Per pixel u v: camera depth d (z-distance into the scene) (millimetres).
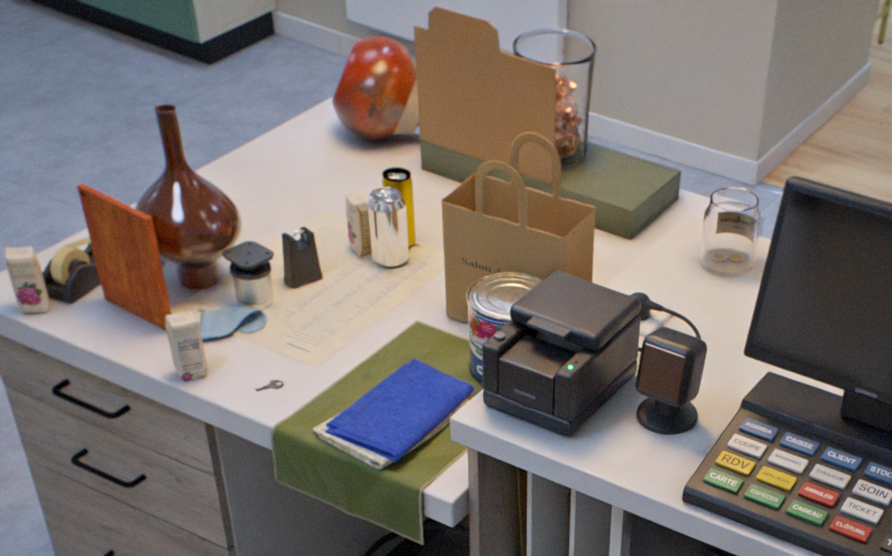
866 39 4859
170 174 2370
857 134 4732
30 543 3101
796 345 1859
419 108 2775
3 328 2430
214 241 2397
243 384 2295
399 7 4671
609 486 1910
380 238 2533
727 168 4461
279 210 2709
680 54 4342
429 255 2616
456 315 2457
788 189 1797
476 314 2245
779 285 1843
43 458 2646
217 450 2389
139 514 2594
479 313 2238
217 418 2274
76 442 2560
